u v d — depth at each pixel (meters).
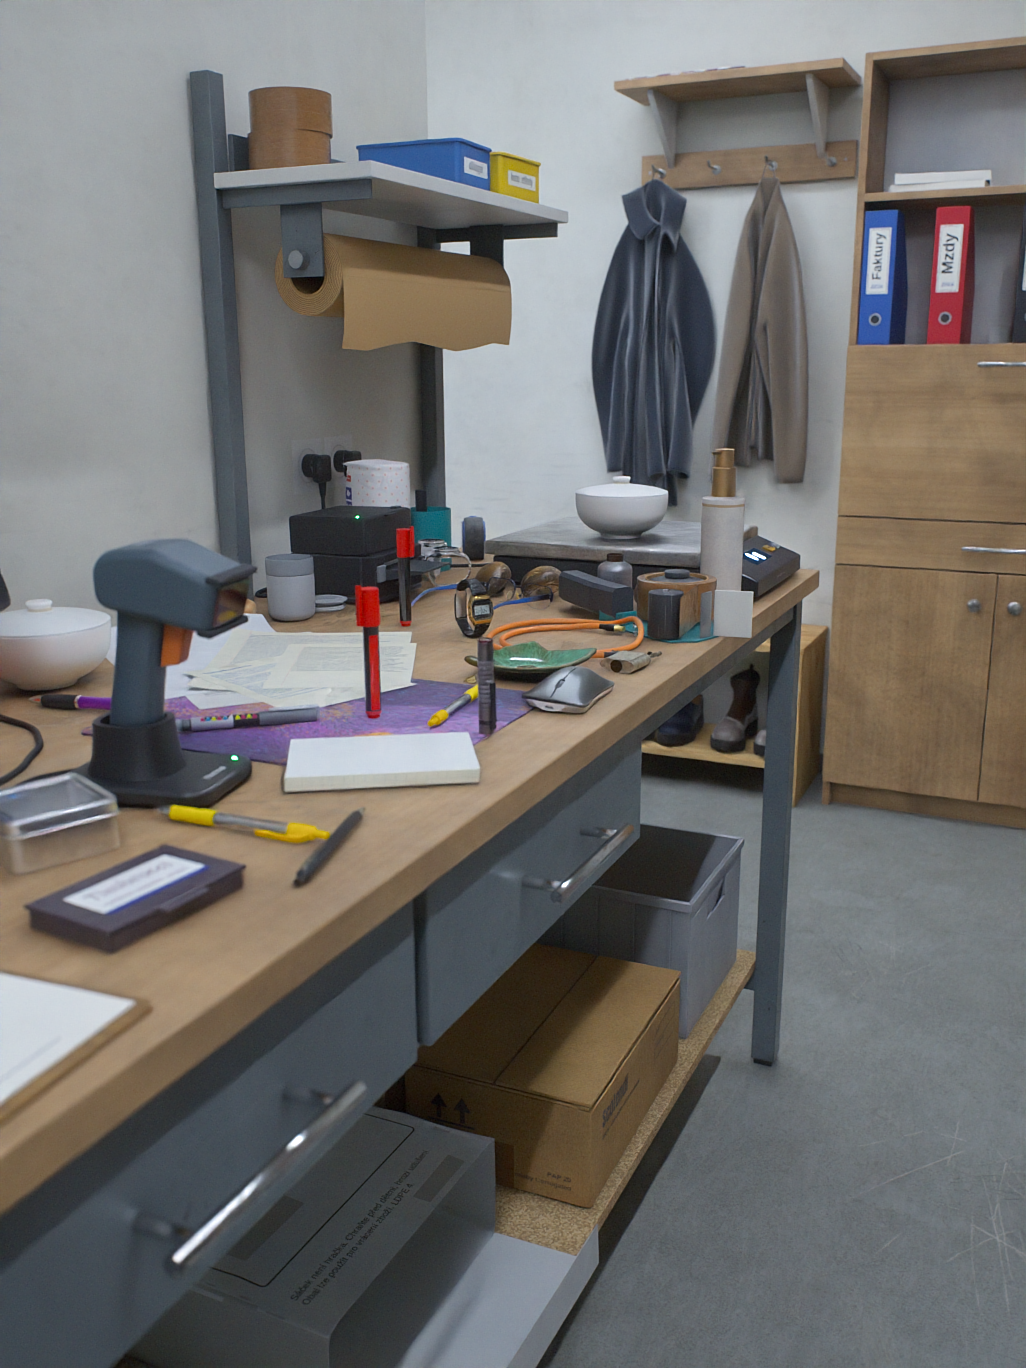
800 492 3.495
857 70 3.189
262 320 1.748
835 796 3.412
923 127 3.147
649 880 2.145
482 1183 1.451
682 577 1.565
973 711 3.158
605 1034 1.614
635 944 1.868
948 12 3.074
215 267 1.605
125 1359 1.278
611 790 1.219
